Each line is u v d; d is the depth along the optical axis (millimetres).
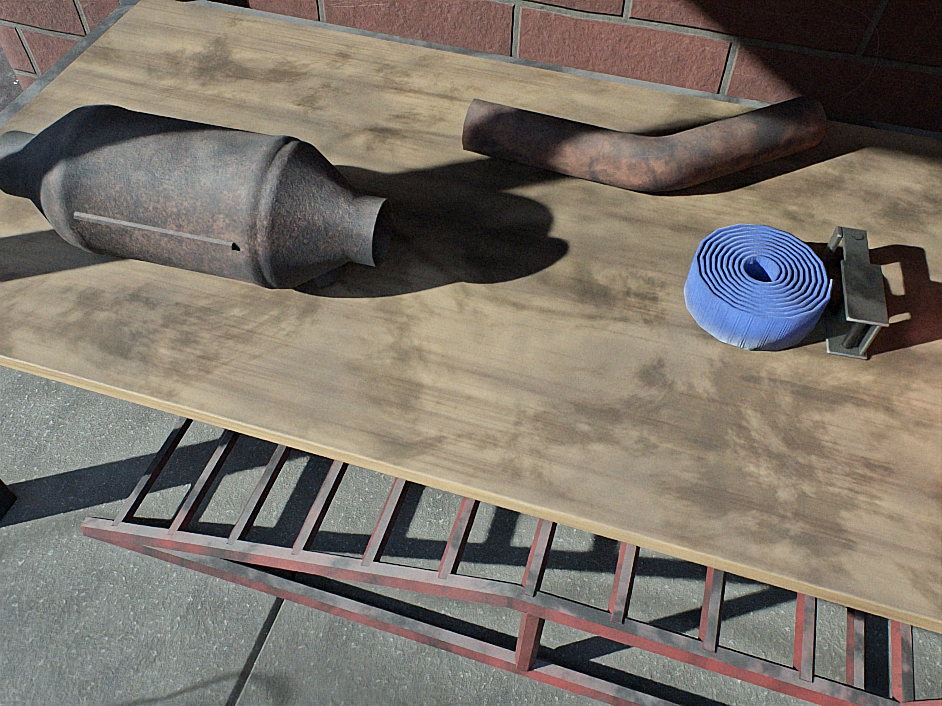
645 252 657
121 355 587
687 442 545
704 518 511
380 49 836
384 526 735
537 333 603
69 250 652
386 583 702
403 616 799
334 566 722
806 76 805
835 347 593
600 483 525
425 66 818
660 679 785
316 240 565
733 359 589
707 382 576
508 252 655
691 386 574
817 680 613
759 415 559
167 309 614
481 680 782
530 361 587
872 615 826
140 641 803
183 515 821
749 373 582
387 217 608
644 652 800
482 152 714
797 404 565
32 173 585
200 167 555
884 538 504
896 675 619
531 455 538
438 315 613
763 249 607
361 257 578
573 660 795
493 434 548
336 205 566
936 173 720
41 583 839
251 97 782
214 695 772
